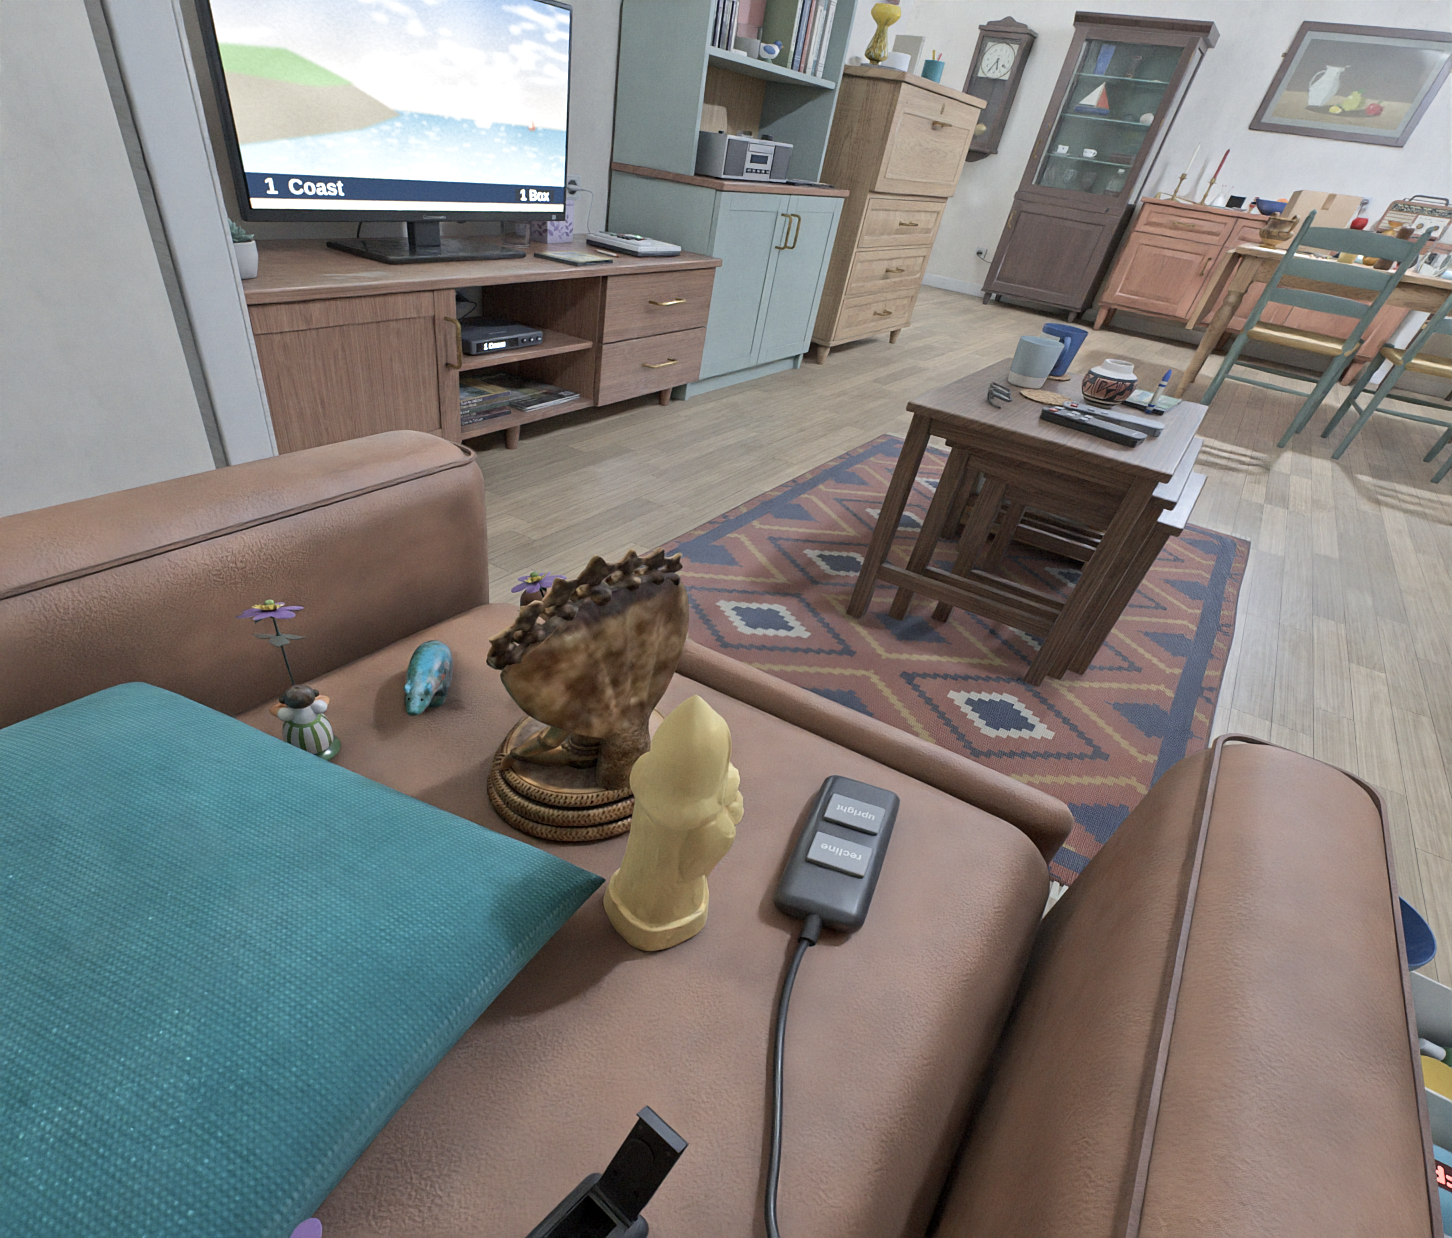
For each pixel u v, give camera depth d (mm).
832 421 2678
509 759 458
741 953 425
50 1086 252
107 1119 247
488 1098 345
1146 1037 303
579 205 2345
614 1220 260
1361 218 4389
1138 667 1560
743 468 2195
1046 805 595
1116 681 1506
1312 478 2901
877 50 2816
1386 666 1715
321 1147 273
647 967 409
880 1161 352
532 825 467
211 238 814
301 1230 219
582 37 2072
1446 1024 895
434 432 1754
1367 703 1569
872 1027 401
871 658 1459
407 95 1541
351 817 365
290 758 397
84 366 756
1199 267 4711
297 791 371
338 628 620
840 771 564
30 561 445
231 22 1260
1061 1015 376
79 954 287
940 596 1463
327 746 497
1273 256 3129
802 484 2143
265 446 974
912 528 1991
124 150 703
